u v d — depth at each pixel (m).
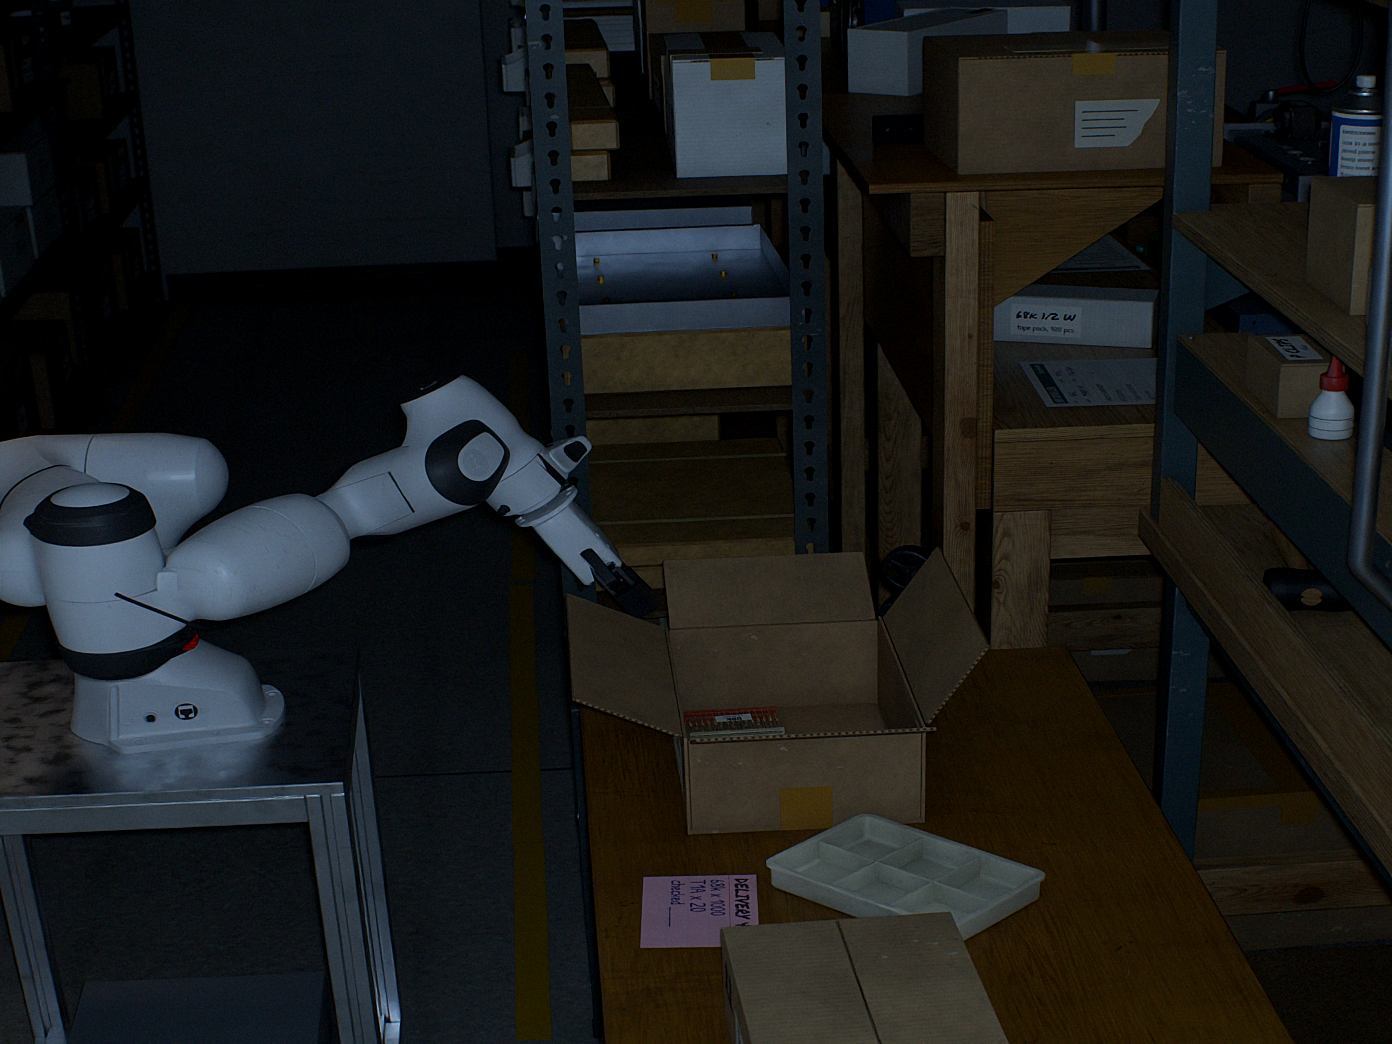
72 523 2.104
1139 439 2.854
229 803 2.444
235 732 2.548
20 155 5.439
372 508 2.447
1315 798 3.249
